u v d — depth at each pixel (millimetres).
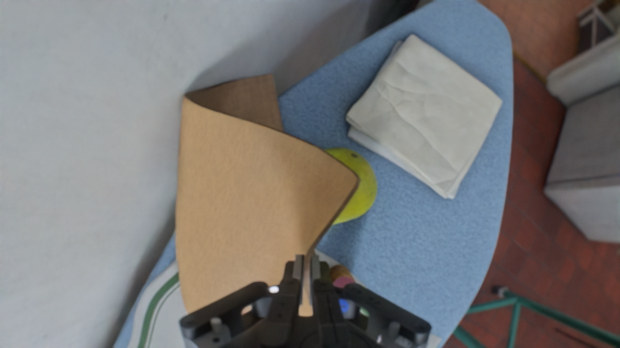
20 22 66
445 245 278
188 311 249
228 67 263
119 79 145
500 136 290
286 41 348
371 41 302
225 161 216
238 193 223
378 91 278
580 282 1101
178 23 163
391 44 301
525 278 1115
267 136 208
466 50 301
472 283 273
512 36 1251
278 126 287
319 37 457
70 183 147
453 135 277
